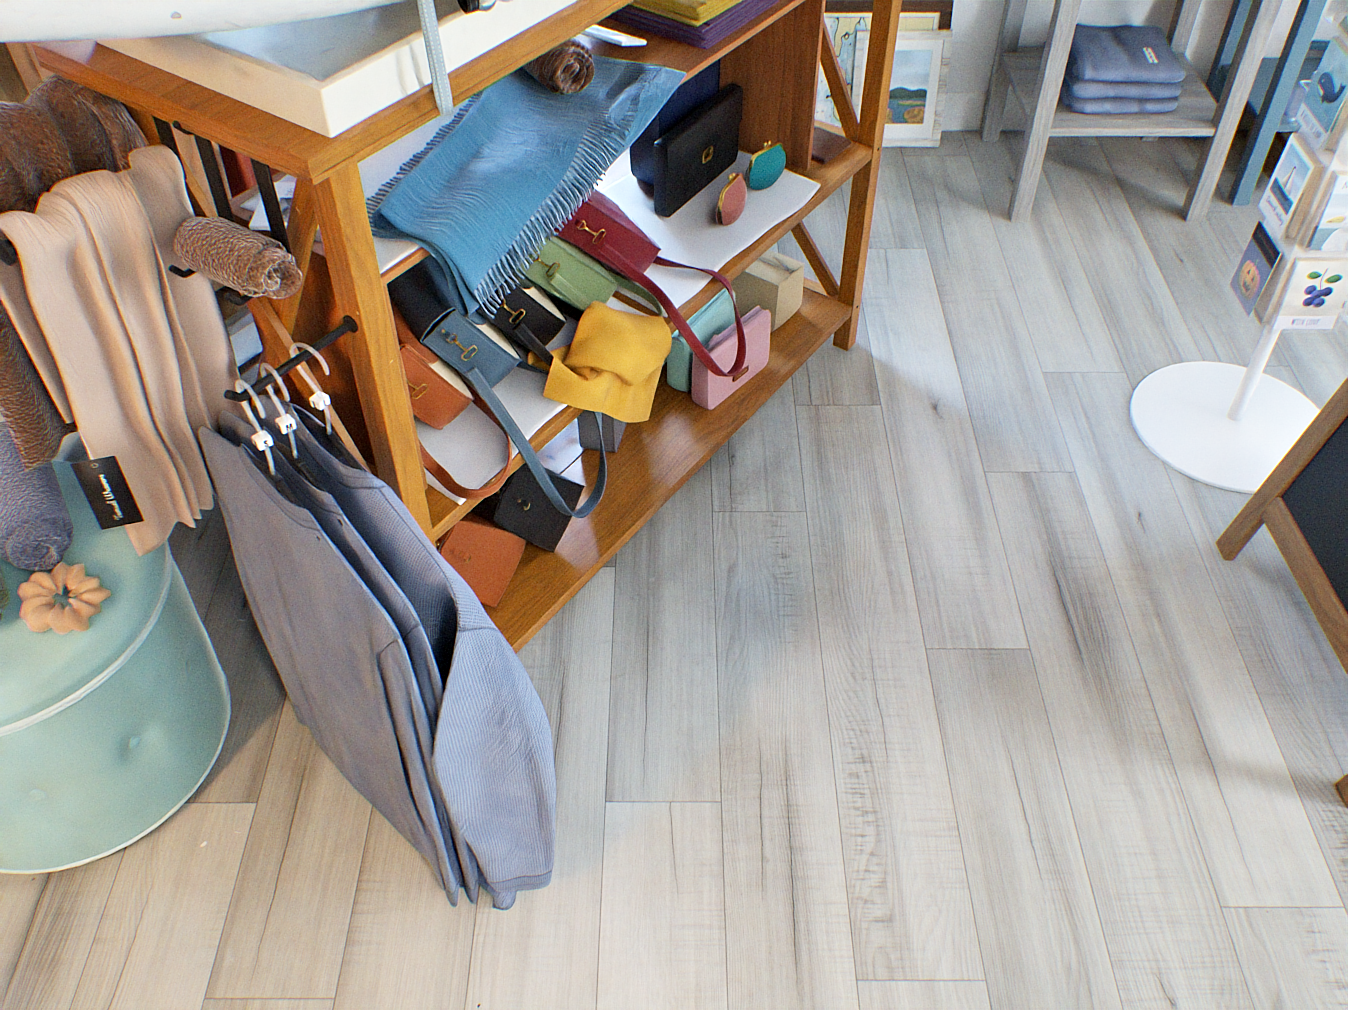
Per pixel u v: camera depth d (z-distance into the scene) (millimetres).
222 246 1286
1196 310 2769
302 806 1880
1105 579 2203
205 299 1439
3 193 1287
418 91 1233
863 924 1745
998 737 1967
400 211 1462
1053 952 1716
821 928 1741
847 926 1743
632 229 1947
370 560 1317
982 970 1698
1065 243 2959
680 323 1931
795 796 1891
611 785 1905
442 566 1338
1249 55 2716
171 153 1334
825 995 1674
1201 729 1977
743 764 1932
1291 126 2928
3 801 1648
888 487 2369
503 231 1520
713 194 2198
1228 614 2146
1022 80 3018
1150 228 3005
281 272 1306
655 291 1924
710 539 2273
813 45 2090
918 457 2429
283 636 1658
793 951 1717
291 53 1275
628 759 1938
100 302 1325
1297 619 2138
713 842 1836
